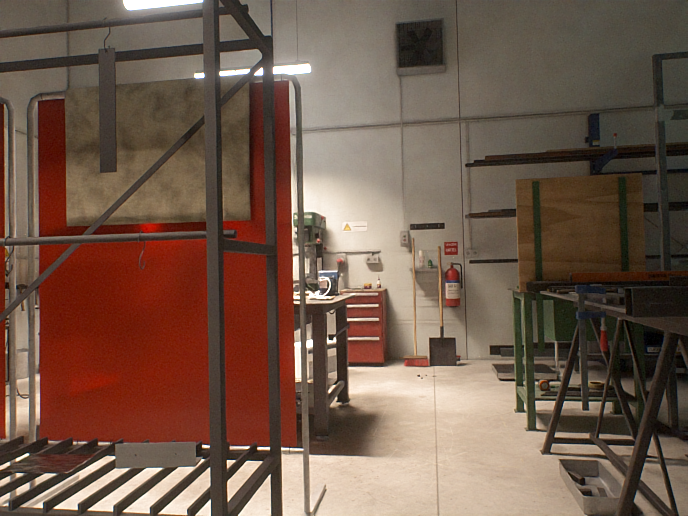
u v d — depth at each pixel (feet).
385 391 14.582
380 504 7.604
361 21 20.128
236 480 8.610
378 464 9.157
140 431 7.658
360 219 19.940
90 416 7.790
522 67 19.130
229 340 7.477
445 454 9.568
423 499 7.735
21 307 18.803
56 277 7.938
